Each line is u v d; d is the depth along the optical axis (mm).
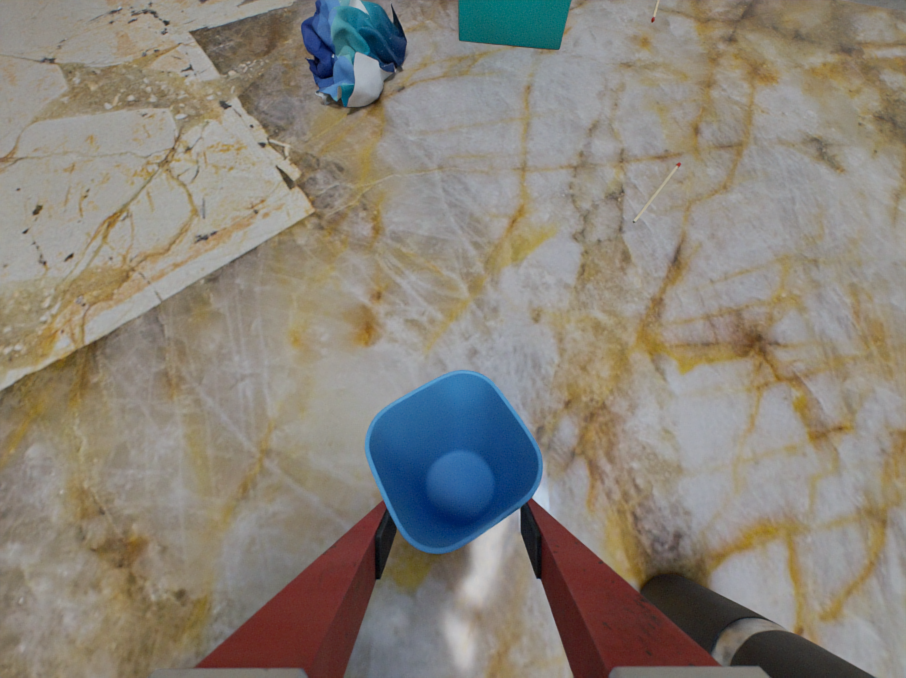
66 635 256
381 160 389
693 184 377
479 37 439
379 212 368
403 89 422
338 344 324
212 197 375
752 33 449
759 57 436
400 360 319
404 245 356
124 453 295
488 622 257
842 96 415
